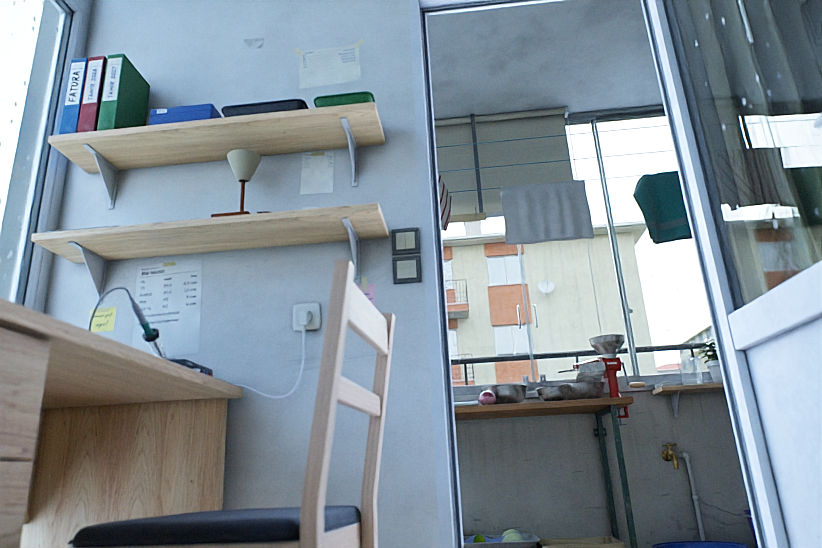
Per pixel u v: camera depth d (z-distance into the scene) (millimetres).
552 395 2827
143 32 2164
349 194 1865
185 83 2070
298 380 1660
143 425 1634
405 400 1645
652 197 3226
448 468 1577
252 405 1686
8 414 839
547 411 2944
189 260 1851
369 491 1323
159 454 1604
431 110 1994
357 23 2074
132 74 1948
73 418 1661
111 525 1016
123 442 1625
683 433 3076
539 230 3234
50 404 1608
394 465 1593
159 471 1589
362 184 1872
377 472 1351
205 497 1555
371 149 1908
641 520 2968
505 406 2806
